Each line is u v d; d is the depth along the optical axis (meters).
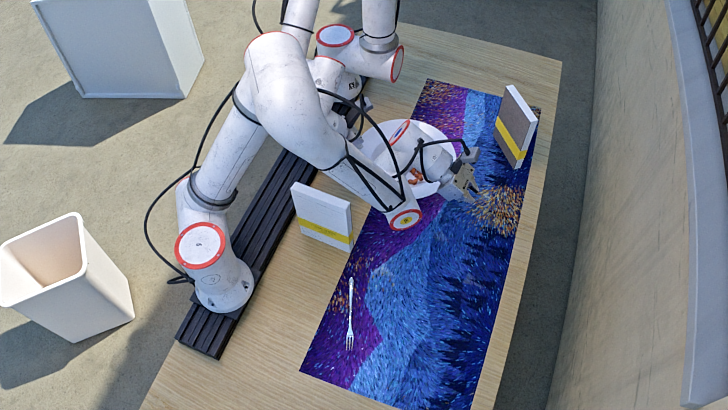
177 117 2.605
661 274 1.059
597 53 2.768
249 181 2.332
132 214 2.251
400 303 1.193
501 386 1.748
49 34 2.321
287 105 0.774
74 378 1.797
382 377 1.091
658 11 1.559
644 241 1.245
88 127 2.609
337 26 1.414
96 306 1.730
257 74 0.818
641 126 1.542
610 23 2.516
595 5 3.142
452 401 1.052
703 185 0.924
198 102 2.664
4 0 3.721
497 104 1.564
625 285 1.298
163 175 2.377
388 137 1.444
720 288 0.788
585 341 1.506
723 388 0.682
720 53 1.068
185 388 1.086
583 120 2.493
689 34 1.240
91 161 2.458
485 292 1.199
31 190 2.368
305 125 0.784
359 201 1.367
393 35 1.307
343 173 0.891
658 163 1.286
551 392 1.690
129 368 1.826
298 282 1.235
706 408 0.660
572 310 1.806
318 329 1.162
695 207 0.896
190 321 1.147
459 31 2.945
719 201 0.899
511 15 3.046
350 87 1.501
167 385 1.090
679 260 0.976
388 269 1.246
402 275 1.235
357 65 1.382
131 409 1.731
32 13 3.476
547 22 3.004
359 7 3.123
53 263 1.788
